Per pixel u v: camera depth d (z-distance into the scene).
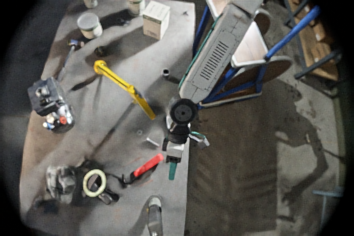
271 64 1.035
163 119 0.716
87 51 0.742
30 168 0.600
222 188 1.501
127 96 0.718
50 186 0.556
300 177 1.623
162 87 0.748
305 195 1.584
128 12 0.805
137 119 0.702
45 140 0.633
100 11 0.801
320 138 1.760
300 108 1.809
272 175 1.588
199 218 1.418
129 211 0.619
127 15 0.813
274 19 2.085
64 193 0.571
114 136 0.674
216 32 0.372
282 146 1.672
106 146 0.662
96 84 0.713
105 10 0.806
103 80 0.721
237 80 1.201
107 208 0.610
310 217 1.536
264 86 1.804
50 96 0.546
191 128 1.590
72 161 0.631
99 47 0.731
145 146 0.681
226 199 1.483
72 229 0.574
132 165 0.659
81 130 0.662
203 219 1.420
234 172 1.548
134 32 0.795
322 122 1.816
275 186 1.565
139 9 0.774
